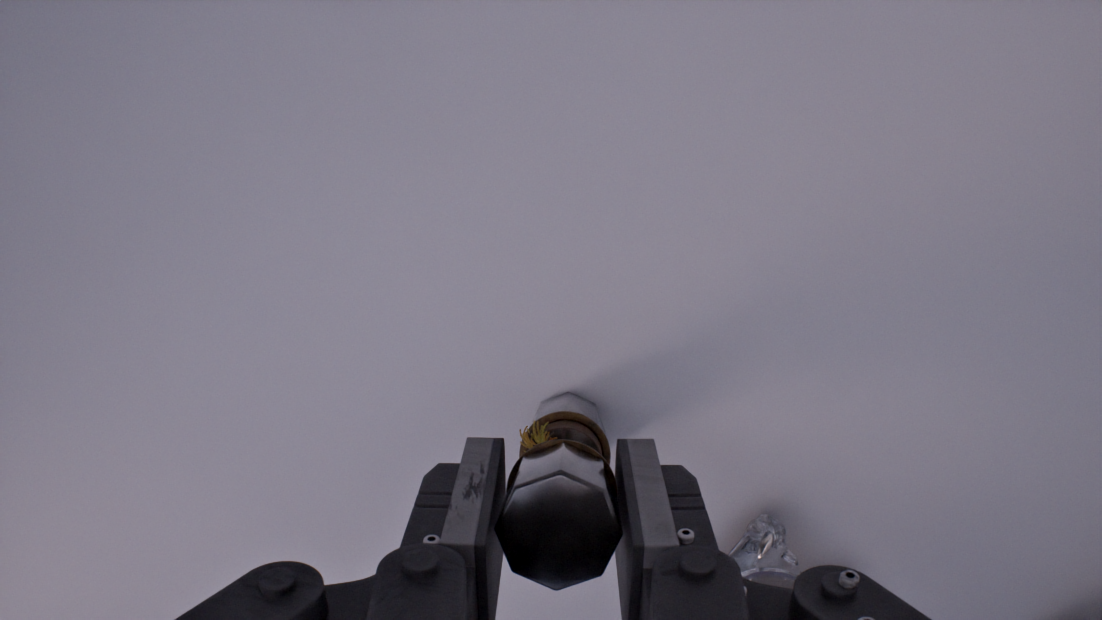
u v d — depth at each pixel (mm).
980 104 186
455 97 191
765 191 189
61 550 201
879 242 188
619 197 191
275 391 196
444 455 195
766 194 189
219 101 193
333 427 196
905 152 187
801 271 190
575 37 189
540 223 192
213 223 195
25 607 203
